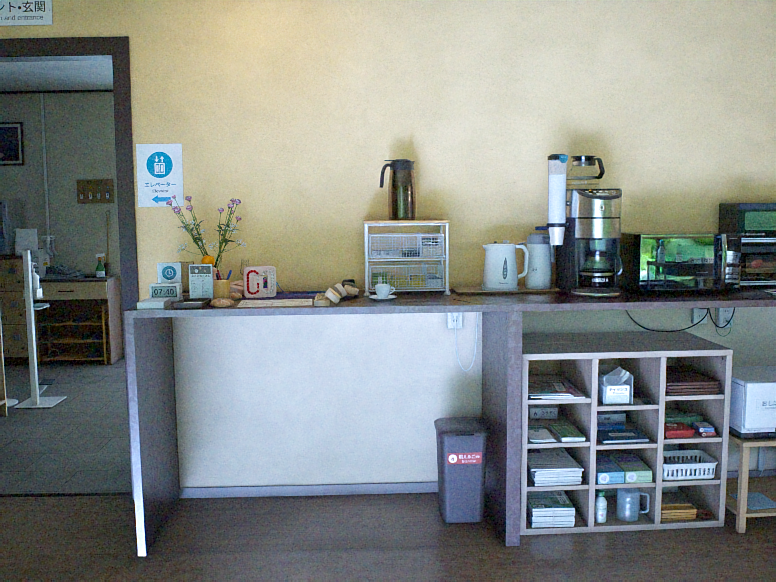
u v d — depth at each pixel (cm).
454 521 330.5
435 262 352.1
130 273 349.3
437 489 367.3
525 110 351.5
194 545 310.4
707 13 350.8
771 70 355.0
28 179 693.4
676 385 320.0
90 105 689.3
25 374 639.6
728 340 367.5
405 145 350.6
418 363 361.4
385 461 365.6
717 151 357.7
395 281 331.2
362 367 360.3
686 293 327.6
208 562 295.2
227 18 341.0
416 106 349.0
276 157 348.4
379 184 351.9
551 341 337.4
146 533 302.3
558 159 322.1
